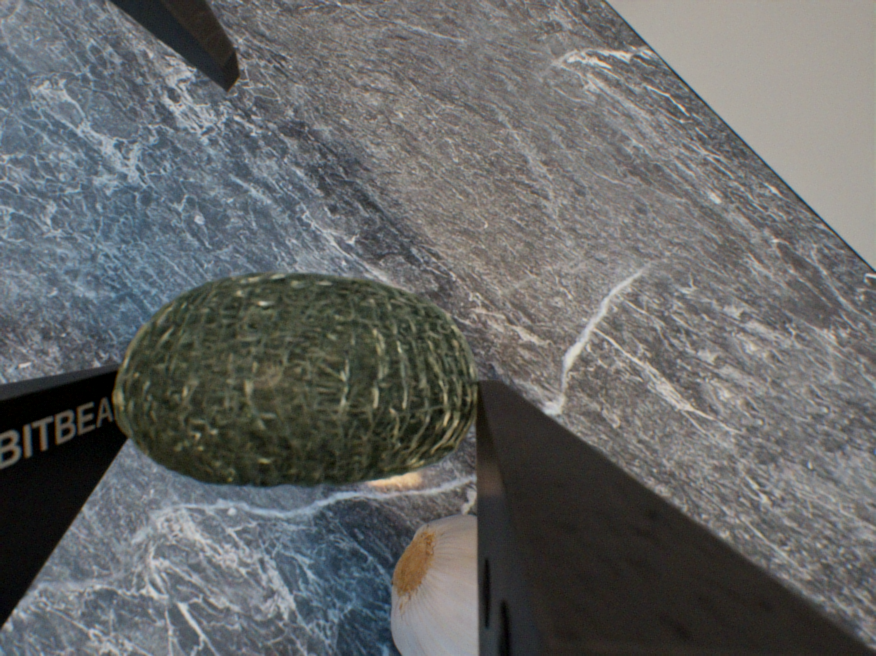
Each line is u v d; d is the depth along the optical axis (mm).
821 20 188
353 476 82
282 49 271
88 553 196
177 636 186
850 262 224
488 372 213
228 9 280
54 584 193
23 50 275
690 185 238
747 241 228
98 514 200
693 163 242
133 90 265
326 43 271
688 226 232
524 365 214
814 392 207
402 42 270
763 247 227
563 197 238
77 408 89
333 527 196
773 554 189
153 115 259
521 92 258
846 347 212
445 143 249
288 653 183
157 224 240
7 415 76
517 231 233
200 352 74
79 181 248
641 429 204
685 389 209
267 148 251
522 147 247
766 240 228
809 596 184
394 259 231
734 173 239
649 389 209
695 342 215
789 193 235
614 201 237
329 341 76
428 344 87
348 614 186
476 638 143
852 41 182
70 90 266
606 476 53
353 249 233
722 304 220
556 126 251
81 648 186
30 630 188
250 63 268
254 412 70
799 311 218
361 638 184
